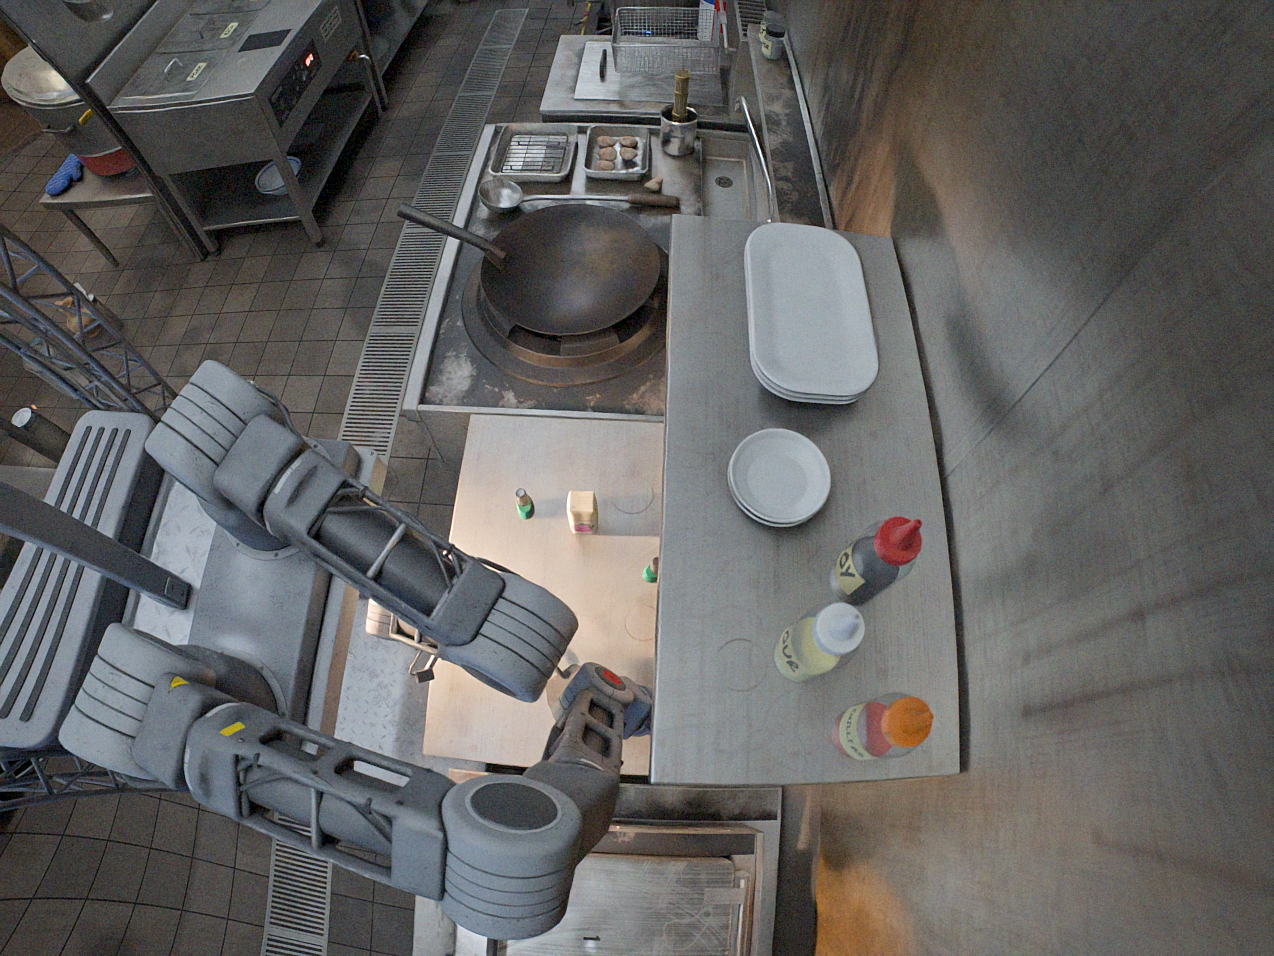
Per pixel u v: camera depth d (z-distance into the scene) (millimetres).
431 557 594
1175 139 275
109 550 556
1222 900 235
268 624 658
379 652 1612
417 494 1992
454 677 1001
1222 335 250
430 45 3097
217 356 2208
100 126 1894
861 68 805
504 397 1266
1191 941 246
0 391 2150
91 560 529
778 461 588
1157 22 288
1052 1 368
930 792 546
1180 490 277
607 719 671
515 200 1479
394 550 577
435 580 581
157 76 1756
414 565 579
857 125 848
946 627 542
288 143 1981
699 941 762
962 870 450
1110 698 317
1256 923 225
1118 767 298
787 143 1079
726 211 1574
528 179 1501
